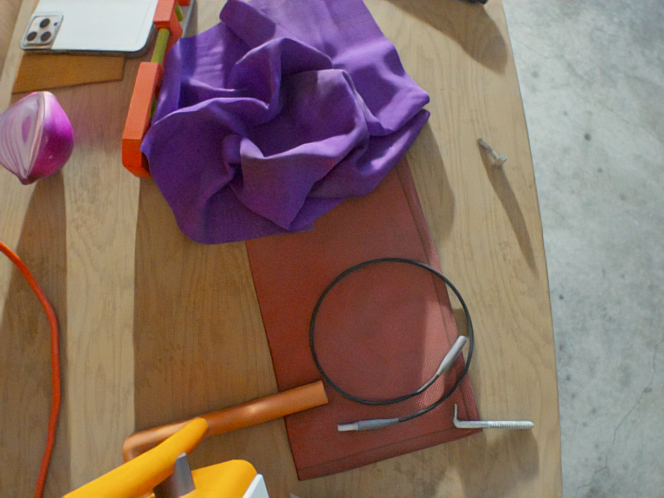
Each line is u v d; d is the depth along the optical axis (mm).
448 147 390
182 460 208
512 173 386
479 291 366
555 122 1403
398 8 420
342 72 363
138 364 351
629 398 1230
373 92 391
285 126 387
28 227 373
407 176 382
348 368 351
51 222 374
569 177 1366
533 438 342
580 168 1373
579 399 1231
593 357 1255
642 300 1290
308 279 364
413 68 406
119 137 390
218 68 403
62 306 359
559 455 339
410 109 381
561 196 1353
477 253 372
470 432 341
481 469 337
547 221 1336
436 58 409
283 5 418
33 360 349
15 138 339
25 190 380
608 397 1231
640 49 1475
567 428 1214
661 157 1387
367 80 391
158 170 373
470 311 362
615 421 1217
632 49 1473
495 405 348
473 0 418
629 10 1511
